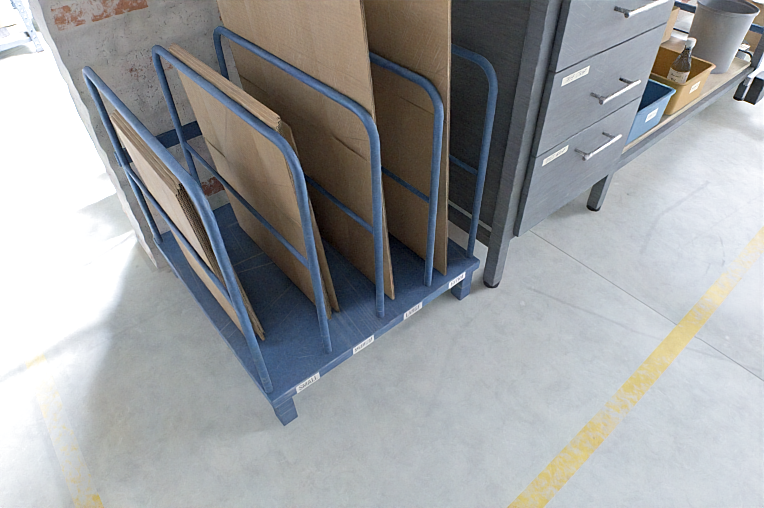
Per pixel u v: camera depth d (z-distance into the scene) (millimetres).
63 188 1805
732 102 2192
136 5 1068
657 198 1690
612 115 1258
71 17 997
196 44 1204
